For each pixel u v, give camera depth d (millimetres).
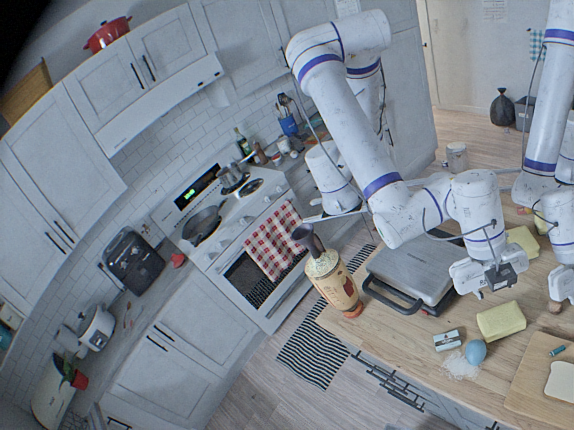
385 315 1018
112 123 629
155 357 1160
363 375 1862
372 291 953
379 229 707
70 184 569
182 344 1320
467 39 2973
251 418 1674
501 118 3387
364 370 1880
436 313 973
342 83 613
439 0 2629
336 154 1095
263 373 1853
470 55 3140
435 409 1376
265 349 1955
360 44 631
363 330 988
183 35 768
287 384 1816
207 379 1537
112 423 842
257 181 1543
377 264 995
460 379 896
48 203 476
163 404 1240
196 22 782
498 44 2912
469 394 872
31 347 555
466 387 884
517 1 2417
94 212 747
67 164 516
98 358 892
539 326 986
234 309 1633
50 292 668
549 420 807
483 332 928
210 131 1403
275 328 1980
